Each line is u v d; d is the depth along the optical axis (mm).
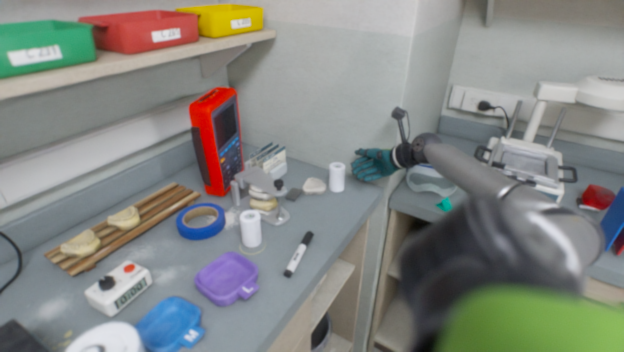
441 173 714
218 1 1009
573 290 211
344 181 1019
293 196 925
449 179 699
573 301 149
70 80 531
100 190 840
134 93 866
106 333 460
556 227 292
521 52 1188
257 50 1015
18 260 682
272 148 1019
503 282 198
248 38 841
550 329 133
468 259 222
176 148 1008
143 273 644
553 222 301
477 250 226
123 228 773
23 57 490
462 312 148
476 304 147
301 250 744
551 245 254
